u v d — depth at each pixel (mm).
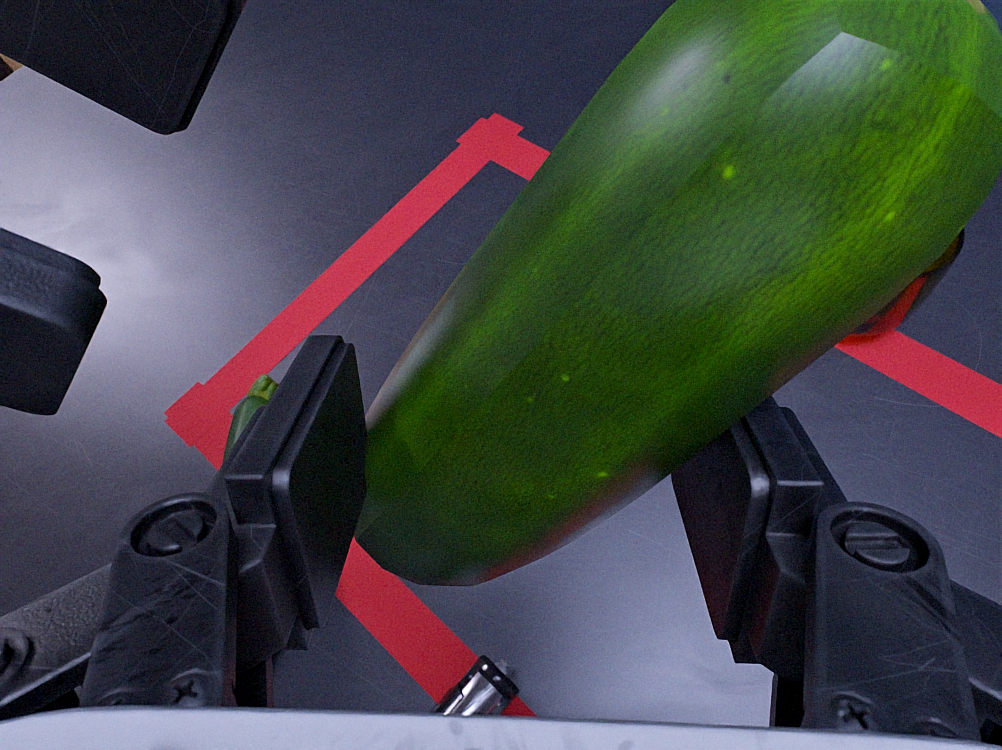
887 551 71
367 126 623
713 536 96
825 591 66
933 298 461
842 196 59
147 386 525
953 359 440
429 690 395
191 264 577
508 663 396
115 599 69
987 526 391
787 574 75
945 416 424
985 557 384
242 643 83
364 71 660
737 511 85
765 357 72
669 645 387
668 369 73
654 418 79
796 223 61
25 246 58
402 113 624
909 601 65
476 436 90
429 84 637
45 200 642
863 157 57
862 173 58
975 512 396
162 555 76
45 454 510
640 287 69
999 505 395
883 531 74
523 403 83
